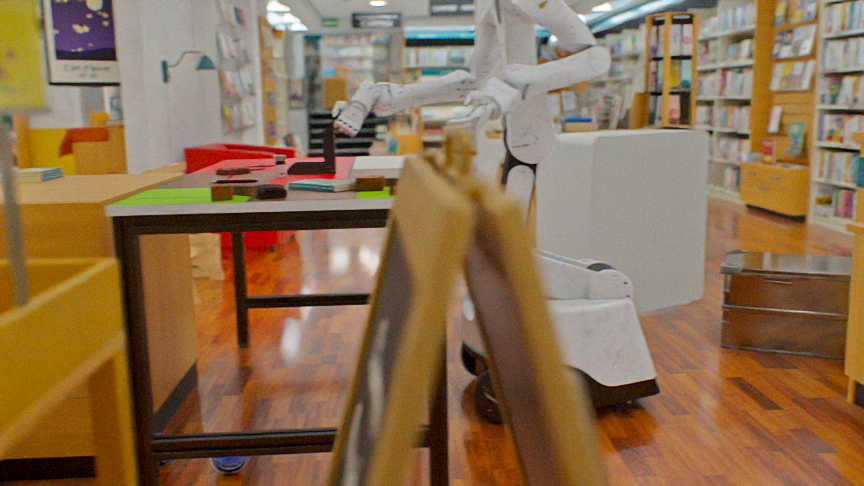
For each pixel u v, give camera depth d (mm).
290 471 2363
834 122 6467
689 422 2665
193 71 6470
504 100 2295
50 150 8728
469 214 564
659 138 3900
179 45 6060
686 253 4127
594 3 11370
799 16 7004
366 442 824
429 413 2068
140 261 1986
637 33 11385
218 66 6618
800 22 7094
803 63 7018
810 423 2639
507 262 581
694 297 4211
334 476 1133
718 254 5506
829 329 3268
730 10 8268
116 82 5407
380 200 1958
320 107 18330
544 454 773
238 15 7215
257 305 3544
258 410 2842
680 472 2311
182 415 2809
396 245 1015
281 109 12659
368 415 869
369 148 15870
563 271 2752
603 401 2660
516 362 780
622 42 12039
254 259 5640
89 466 2342
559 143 3826
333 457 1131
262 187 1973
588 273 2759
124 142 6025
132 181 2723
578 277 2759
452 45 14834
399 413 584
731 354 3361
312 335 3754
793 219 6901
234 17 7087
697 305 4165
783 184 6934
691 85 5297
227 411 2838
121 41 5134
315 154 15560
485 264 799
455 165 906
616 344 2691
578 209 3766
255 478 2323
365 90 2861
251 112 7534
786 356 3322
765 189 7241
